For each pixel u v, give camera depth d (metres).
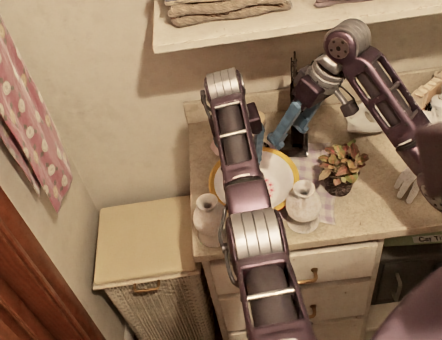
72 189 1.503
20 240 1.094
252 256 0.707
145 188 1.659
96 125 1.443
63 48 1.250
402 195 1.175
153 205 1.610
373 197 1.193
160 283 1.486
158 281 1.449
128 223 1.569
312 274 1.249
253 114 0.989
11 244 1.065
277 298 0.623
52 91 1.344
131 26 1.219
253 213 0.738
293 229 1.151
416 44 1.319
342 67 0.883
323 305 1.375
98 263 1.487
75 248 1.461
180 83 1.355
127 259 1.480
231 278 0.696
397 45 1.317
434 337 0.442
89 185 1.628
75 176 1.545
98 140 1.486
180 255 1.471
